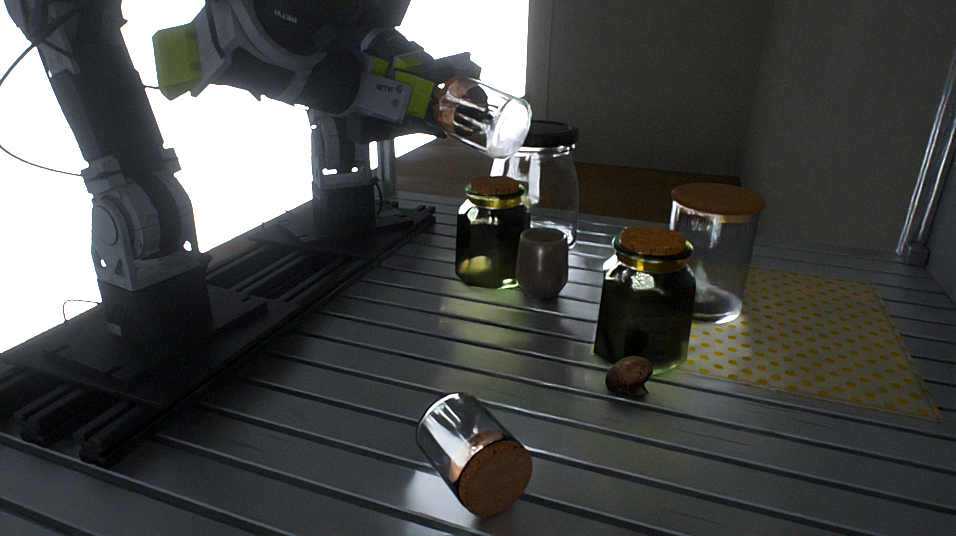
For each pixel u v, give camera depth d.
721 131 4.709
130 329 0.608
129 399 0.545
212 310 0.673
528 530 0.457
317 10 0.385
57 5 0.511
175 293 0.610
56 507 0.470
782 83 3.141
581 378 0.642
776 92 3.325
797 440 0.561
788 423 0.576
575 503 0.482
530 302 0.802
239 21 0.405
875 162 1.405
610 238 1.023
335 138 0.862
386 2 0.455
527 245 0.774
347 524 0.460
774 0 4.100
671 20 4.540
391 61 0.650
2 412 0.560
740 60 4.489
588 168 4.965
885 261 0.953
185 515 0.465
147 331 0.598
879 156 1.382
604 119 4.963
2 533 0.446
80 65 0.531
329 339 0.717
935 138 0.887
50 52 0.535
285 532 0.452
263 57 0.416
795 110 2.619
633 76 4.770
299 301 0.731
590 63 4.839
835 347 0.704
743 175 4.505
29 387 0.587
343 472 0.510
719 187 0.760
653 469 0.518
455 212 1.137
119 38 0.561
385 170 1.227
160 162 0.582
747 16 4.371
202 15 0.430
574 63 4.878
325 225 0.921
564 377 0.643
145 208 0.558
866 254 0.971
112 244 0.568
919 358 0.694
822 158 1.963
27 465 0.511
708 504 0.482
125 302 0.595
